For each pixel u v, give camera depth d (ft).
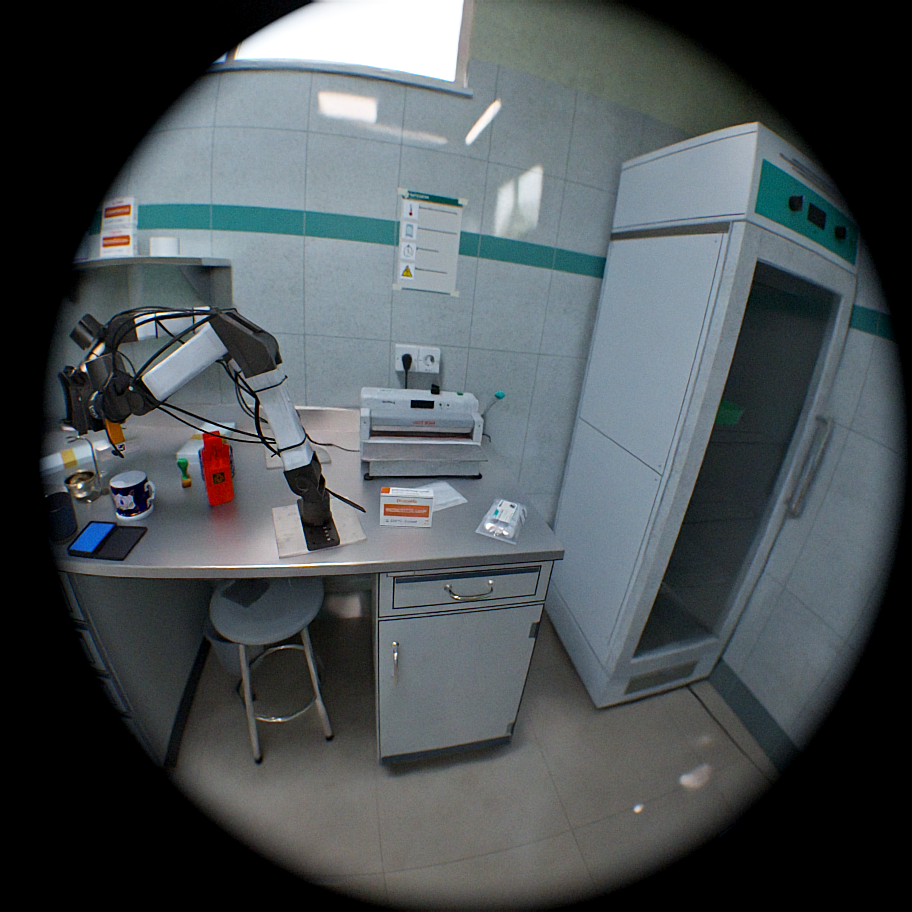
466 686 3.477
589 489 5.077
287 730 4.088
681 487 3.632
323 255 4.022
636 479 4.178
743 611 4.876
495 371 4.992
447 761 4.069
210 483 2.838
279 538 2.660
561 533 5.793
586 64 3.915
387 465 3.665
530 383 5.179
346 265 4.118
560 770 4.087
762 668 4.497
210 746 3.696
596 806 3.730
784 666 4.193
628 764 4.182
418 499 2.953
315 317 4.225
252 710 3.487
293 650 5.093
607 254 4.808
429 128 3.825
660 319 3.823
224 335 2.161
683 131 4.449
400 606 2.942
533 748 4.308
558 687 5.118
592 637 4.912
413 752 3.671
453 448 3.996
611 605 4.548
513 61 3.751
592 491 5.008
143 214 3.376
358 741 4.130
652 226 3.892
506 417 5.268
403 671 3.205
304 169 3.675
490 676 3.509
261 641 3.114
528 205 4.364
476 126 3.925
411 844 3.250
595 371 4.975
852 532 3.546
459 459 3.767
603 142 4.292
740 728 4.604
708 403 3.353
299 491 2.634
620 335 4.471
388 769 3.899
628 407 4.326
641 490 4.095
